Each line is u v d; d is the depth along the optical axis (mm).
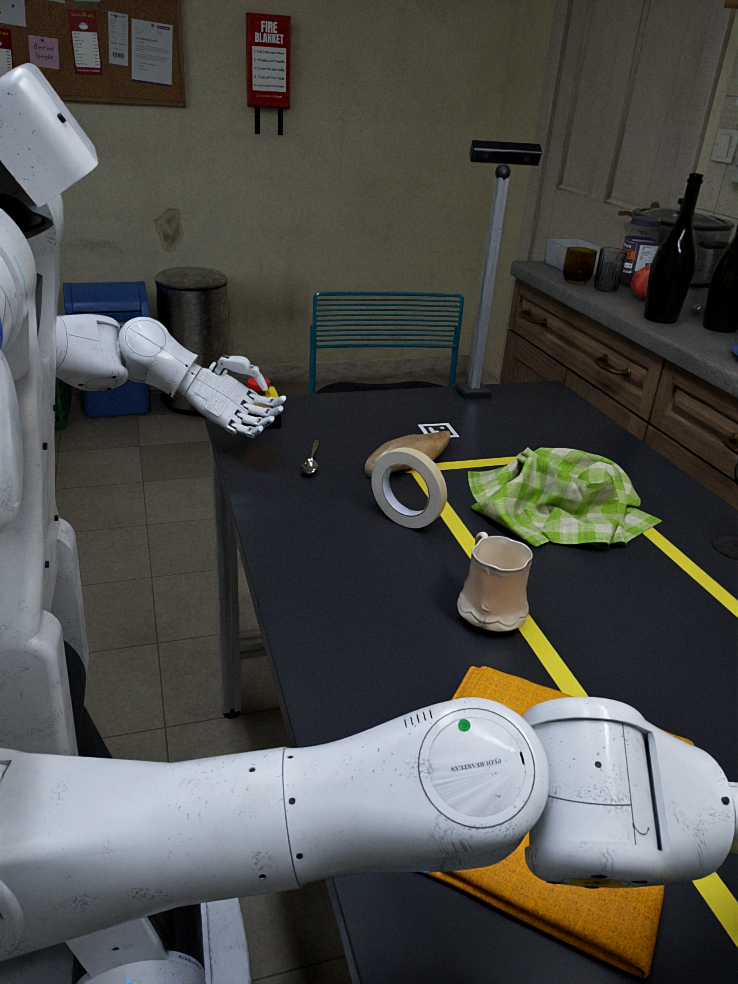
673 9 2345
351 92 3197
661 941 581
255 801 429
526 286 2180
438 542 1059
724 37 2123
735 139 2122
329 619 897
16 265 436
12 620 581
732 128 2140
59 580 736
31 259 478
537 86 3100
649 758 464
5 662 585
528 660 854
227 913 1064
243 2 2934
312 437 1335
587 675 838
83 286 3059
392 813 417
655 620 932
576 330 1970
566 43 2881
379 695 793
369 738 447
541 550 1057
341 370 3782
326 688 797
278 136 3198
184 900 429
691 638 906
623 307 1816
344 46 3107
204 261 3356
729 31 2119
